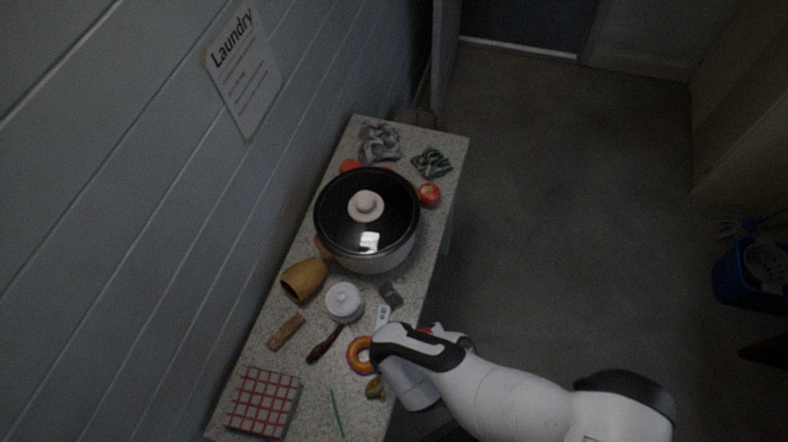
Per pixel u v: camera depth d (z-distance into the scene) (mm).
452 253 2291
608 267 2220
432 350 686
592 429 510
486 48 3046
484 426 567
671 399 521
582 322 2089
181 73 767
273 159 1157
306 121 1295
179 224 855
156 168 763
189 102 803
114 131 661
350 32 1458
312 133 1356
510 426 528
